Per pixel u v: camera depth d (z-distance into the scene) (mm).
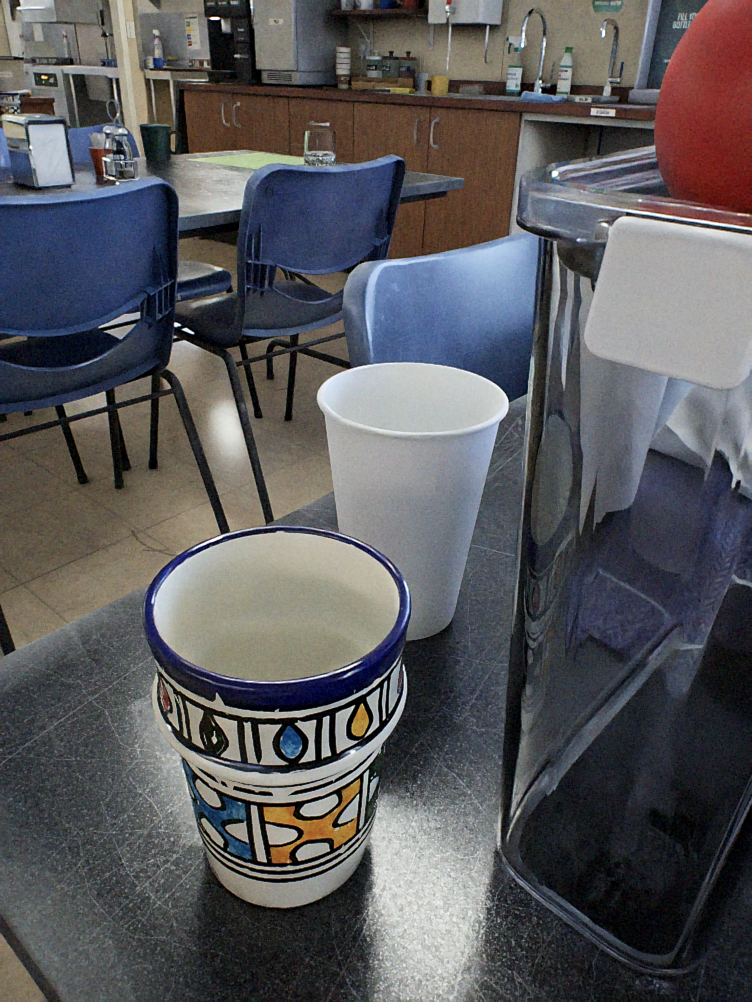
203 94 4328
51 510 1922
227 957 254
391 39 4103
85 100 8361
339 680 206
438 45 3934
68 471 2104
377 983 248
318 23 4016
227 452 2230
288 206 1552
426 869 283
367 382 392
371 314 745
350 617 277
